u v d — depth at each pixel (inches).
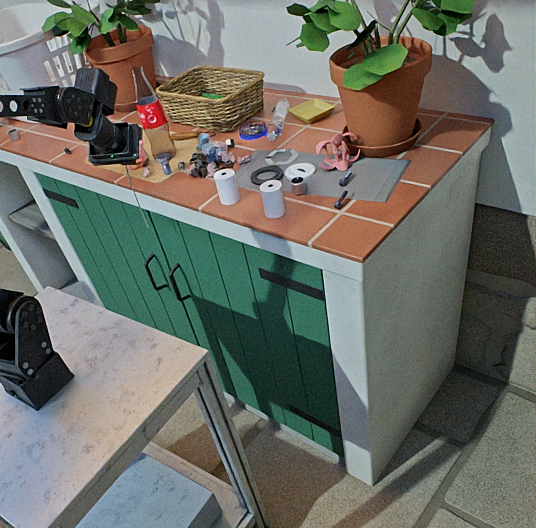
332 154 45.51
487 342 63.57
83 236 64.49
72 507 31.10
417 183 40.08
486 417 62.93
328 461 62.10
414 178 40.64
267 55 55.91
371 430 51.51
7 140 61.26
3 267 104.53
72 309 43.78
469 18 41.34
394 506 57.01
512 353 61.63
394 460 60.82
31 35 55.24
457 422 62.93
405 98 40.11
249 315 51.43
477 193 51.06
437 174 40.49
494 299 58.04
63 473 32.33
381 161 43.13
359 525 56.18
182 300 55.89
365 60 35.86
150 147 52.51
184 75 56.31
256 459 63.90
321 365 49.02
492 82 43.51
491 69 42.87
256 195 42.89
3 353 35.58
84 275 72.63
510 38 40.43
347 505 57.95
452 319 60.00
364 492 58.68
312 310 44.17
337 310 41.74
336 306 41.49
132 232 55.64
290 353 51.21
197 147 49.26
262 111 54.39
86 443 33.66
